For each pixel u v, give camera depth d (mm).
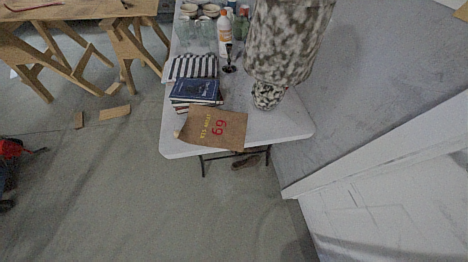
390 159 376
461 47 255
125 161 1279
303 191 836
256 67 455
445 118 275
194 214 1087
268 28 366
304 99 728
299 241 1027
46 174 1193
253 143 613
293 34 355
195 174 1245
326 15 343
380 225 535
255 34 404
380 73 383
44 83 1741
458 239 355
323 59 570
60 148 1317
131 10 1153
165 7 2587
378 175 522
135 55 1306
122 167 1250
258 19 377
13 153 1138
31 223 1017
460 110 257
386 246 524
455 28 258
